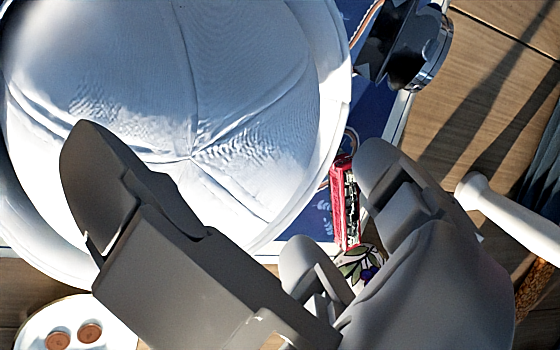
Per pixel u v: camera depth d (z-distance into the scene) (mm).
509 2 520
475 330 129
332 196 497
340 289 239
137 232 133
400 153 242
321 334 137
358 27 450
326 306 227
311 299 229
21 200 339
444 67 514
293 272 256
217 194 281
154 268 133
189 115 259
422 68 405
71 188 161
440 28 400
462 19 500
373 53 467
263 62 278
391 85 446
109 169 151
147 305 135
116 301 137
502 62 549
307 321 138
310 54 321
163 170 262
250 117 276
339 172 472
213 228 154
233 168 279
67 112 251
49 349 429
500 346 130
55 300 402
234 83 268
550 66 591
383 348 119
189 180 269
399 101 504
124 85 249
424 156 549
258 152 285
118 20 253
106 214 148
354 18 445
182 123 258
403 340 122
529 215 531
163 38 254
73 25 259
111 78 249
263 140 284
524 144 623
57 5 270
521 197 643
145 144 256
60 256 338
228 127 270
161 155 259
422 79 417
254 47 275
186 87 256
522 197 644
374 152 244
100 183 151
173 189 153
